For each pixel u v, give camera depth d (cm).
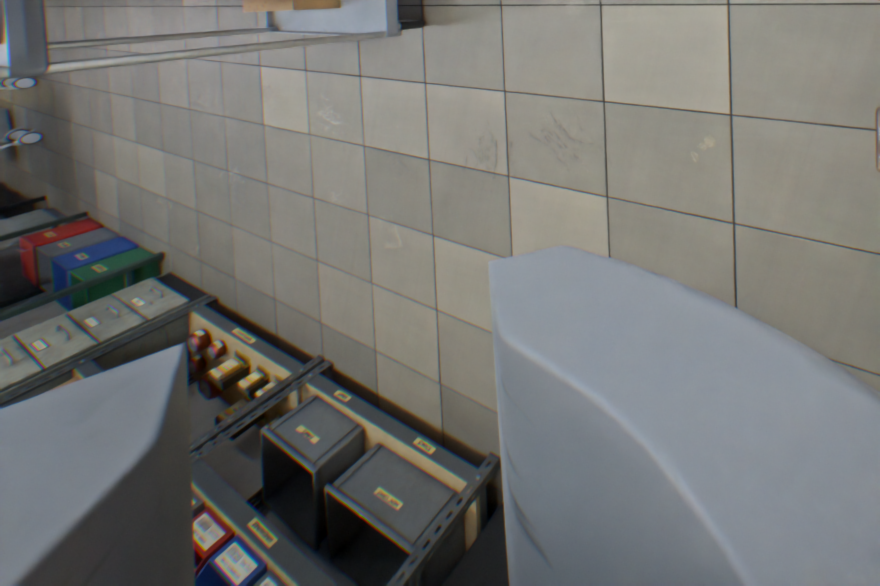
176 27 230.4
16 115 361.3
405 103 156.5
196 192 229.4
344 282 177.1
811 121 98.6
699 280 111.8
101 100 280.0
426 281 156.1
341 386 181.3
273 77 192.7
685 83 111.0
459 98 145.1
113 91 270.8
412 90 154.6
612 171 121.4
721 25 106.5
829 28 96.2
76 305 240.9
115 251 257.2
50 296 214.7
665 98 113.6
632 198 119.1
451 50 145.6
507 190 138.0
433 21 148.6
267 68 194.4
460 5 143.2
